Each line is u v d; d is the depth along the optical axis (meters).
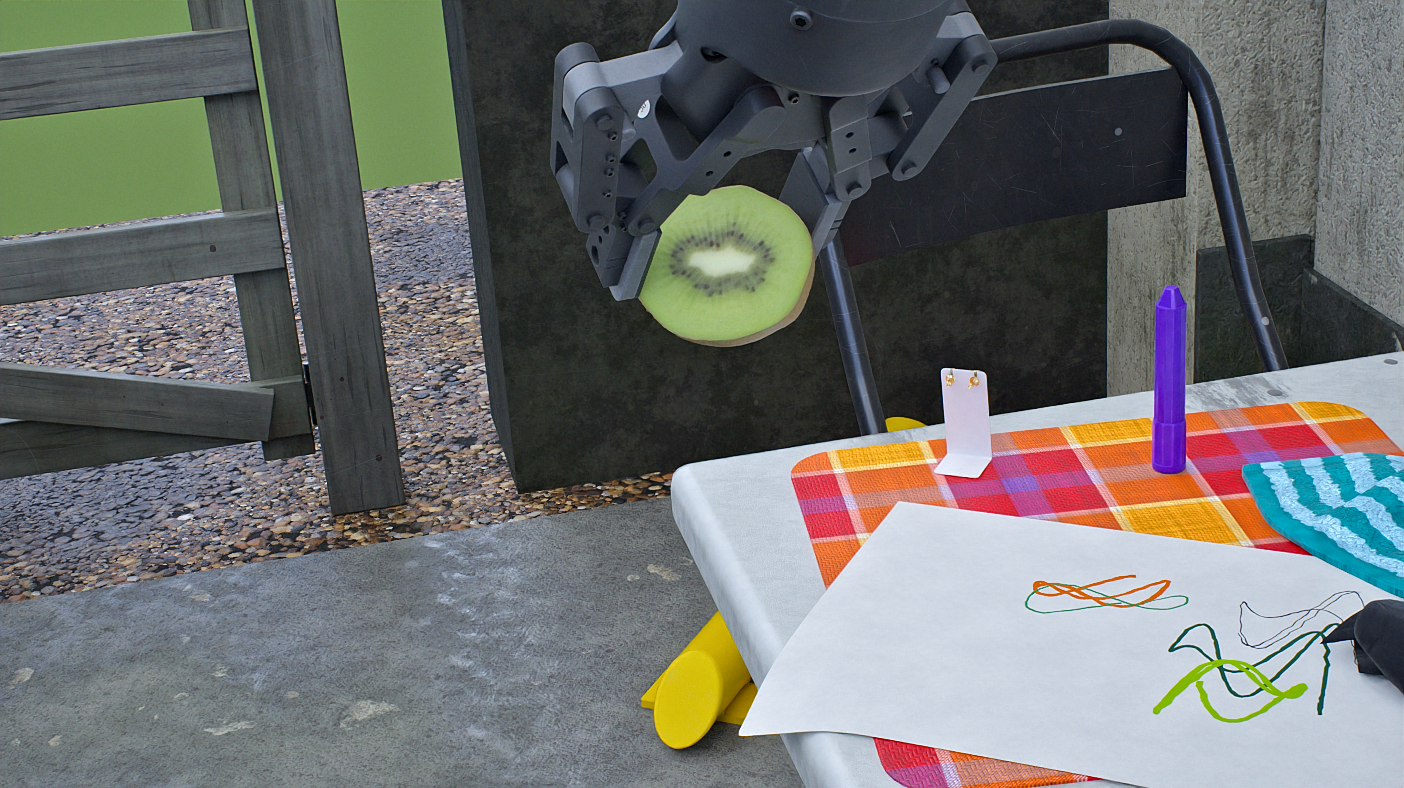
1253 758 0.869
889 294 2.903
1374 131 2.488
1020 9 2.793
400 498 2.874
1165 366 1.096
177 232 2.734
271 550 2.784
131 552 2.807
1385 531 1.023
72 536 2.865
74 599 2.695
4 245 2.692
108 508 2.939
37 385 2.745
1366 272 2.556
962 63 0.643
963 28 0.645
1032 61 2.824
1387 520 1.026
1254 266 1.864
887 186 1.798
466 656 2.491
